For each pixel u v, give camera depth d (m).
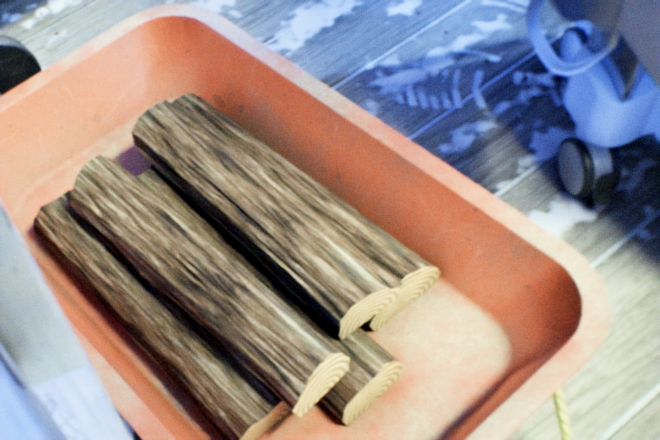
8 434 0.188
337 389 0.809
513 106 1.058
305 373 0.760
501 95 1.072
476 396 0.831
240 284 0.819
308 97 0.962
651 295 0.877
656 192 0.951
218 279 0.826
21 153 1.051
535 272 0.809
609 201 0.921
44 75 1.039
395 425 0.825
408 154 0.884
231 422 0.803
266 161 0.969
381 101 1.094
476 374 0.845
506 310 0.857
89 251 0.936
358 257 0.842
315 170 1.006
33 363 0.306
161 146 0.954
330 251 0.825
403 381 0.851
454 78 1.099
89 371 0.335
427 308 0.897
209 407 0.819
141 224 0.886
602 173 0.908
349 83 1.121
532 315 0.825
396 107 1.084
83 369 0.330
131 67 1.092
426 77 1.107
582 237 0.929
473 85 1.087
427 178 0.869
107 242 0.945
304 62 1.157
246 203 0.879
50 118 1.054
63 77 1.042
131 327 0.892
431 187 0.870
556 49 1.107
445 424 0.818
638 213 0.938
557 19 1.139
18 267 0.267
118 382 0.771
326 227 0.870
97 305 0.957
